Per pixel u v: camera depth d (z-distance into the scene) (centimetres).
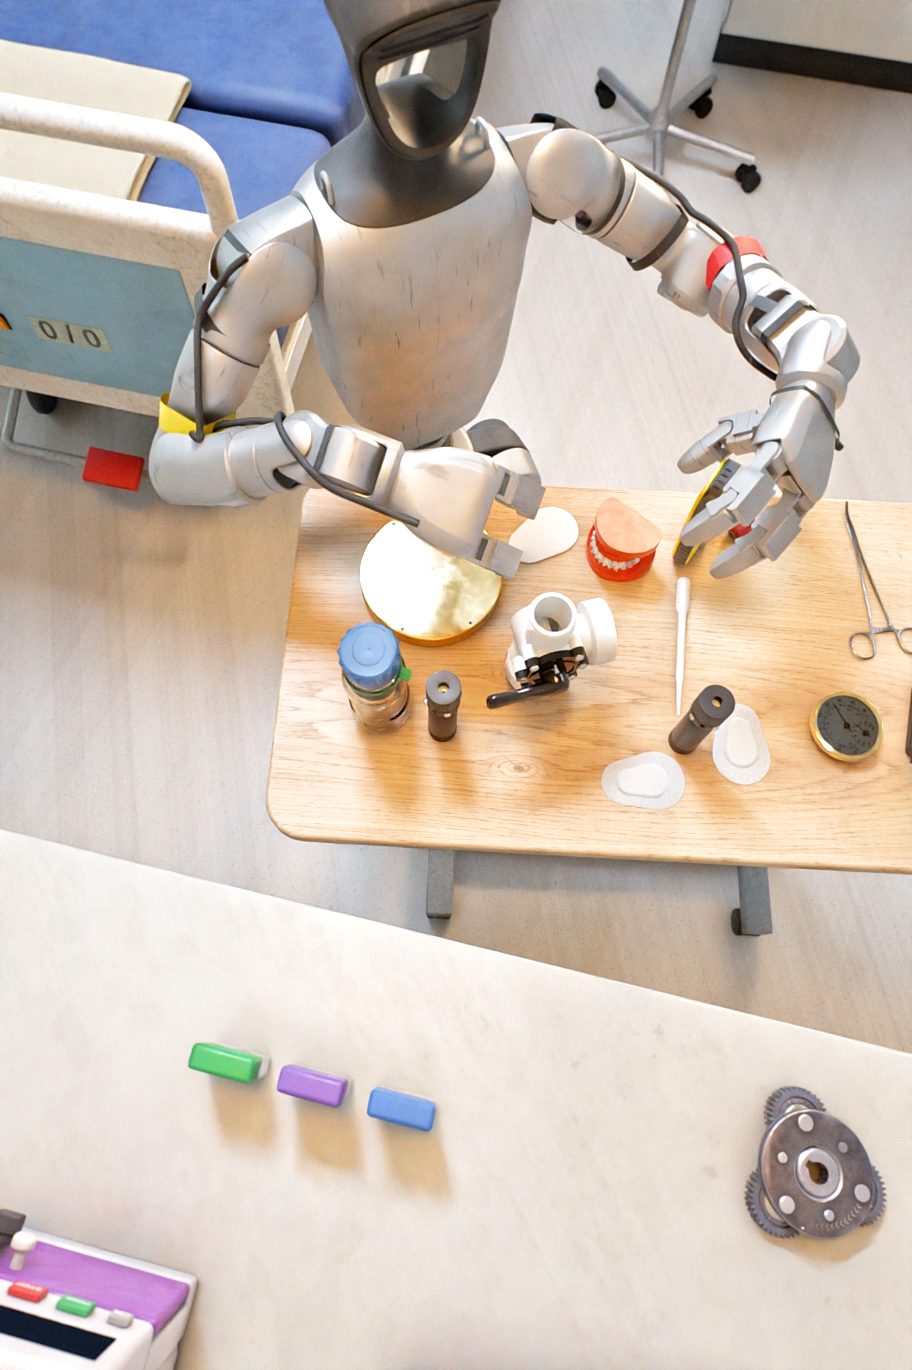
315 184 71.3
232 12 146.2
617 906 161.7
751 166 220.5
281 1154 67.4
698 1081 69.3
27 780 169.7
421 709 84.9
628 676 86.2
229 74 140.9
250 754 171.7
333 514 92.5
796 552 91.1
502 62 241.5
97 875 74.8
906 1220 66.0
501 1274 64.7
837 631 88.0
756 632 87.9
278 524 189.9
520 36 245.3
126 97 136.2
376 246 71.1
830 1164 65.1
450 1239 65.4
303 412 72.1
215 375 74.2
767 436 68.1
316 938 73.0
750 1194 65.5
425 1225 65.7
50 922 73.4
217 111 142.8
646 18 248.1
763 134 232.1
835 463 195.9
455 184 70.9
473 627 86.0
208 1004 71.2
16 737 172.7
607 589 89.5
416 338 78.6
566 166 74.3
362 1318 63.7
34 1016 70.8
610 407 201.0
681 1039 70.4
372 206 70.0
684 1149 67.6
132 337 122.4
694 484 193.8
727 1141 67.8
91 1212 65.9
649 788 82.0
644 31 246.2
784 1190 64.6
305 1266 64.8
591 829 80.9
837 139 231.5
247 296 70.7
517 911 161.3
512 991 71.6
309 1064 69.6
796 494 71.3
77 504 191.5
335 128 141.7
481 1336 63.3
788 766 83.0
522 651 73.7
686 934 160.0
